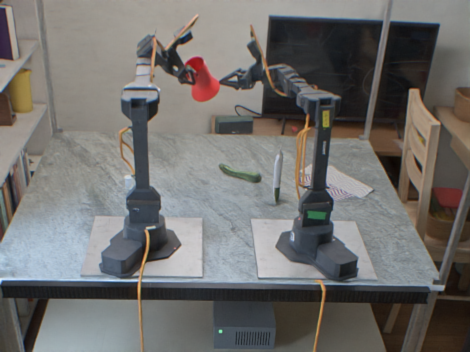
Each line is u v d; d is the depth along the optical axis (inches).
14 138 102.05
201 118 121.11
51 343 92.57
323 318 99.69
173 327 96.52
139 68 70.10
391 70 108.96
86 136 103.06
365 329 97.93
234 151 100.38
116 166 94.50
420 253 78.34
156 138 103.36
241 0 107.94
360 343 95.23
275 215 84.43
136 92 66.58
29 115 110.16
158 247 74.89
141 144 67.84
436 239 102.48
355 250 77.60
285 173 94.74
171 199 86.87
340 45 106.27
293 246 76.47
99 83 116.60
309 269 73.88
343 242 78.98
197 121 121.47
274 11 109.12
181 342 93.84
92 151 98.47
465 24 110.62
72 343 92.74
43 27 93.60
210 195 88.22
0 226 96.80
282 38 105.48
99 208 84.17
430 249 101.46
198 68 81.40
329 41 105.84
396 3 108.41
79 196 86.64
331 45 106.26
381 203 88.39
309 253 75.52
